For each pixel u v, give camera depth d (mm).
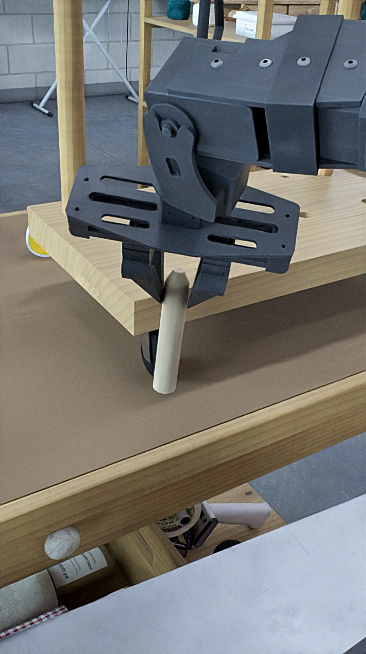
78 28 654
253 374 684
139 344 722
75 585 1067
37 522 521
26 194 3346
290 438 758
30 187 3439
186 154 340
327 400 661
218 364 696
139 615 557
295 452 777
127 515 665
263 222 433
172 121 327
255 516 1236
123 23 5232
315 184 898
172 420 612
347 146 306
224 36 2517
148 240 423
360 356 724
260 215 435
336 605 575
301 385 671
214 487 723
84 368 677
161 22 2843
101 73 5323
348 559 618
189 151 337
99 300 655
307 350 729
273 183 892
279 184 890
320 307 816
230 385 665
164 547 965
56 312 773
